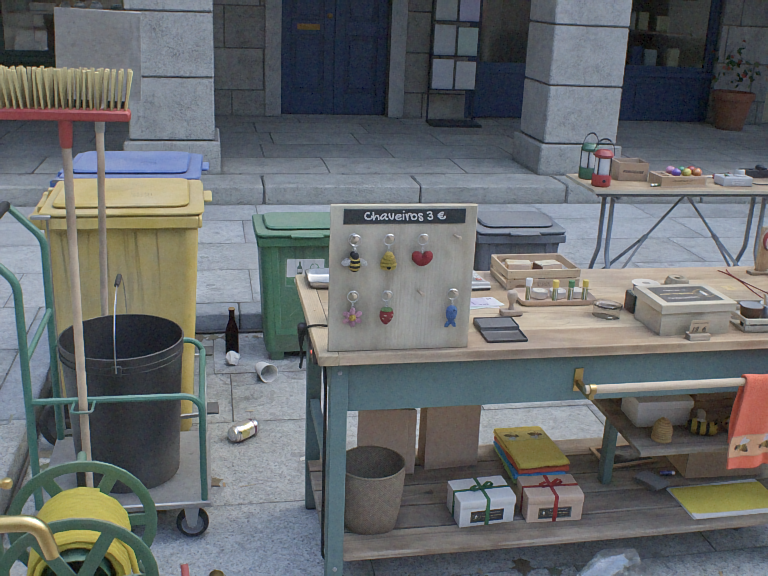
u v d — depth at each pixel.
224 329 4.384
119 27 2.553
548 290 2.685
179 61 6.409
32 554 2.085
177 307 3.187
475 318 2.425
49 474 2.242
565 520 2.624
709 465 2.874
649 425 2.691
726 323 2.427
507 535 2.541
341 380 2.239
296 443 3.380
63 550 2.067
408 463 2.829
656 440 2.598
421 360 2.229
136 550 2.082
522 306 2.569
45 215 2.946
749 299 2.589
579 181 4.263
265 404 3.676
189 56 6.411
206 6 6.321
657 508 2.710
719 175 4.337
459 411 2.834
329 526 2.373
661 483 2.801
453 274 2.192
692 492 2.784
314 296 2.577
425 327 2.225
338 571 2.425
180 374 2.771
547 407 3.757
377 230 2.120
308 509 2.963
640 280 2.747
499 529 2.568
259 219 4.058
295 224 3.934
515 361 2.327
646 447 2.568
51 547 1.310
